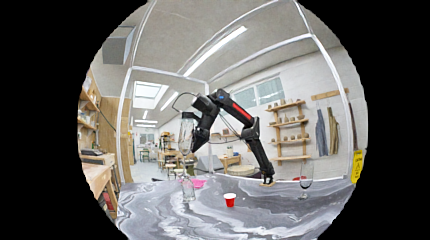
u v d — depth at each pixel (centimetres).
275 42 144.0
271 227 23.7
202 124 44.5
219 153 330.2
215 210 41.1
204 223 30.8
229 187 70.5
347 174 28.6
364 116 67.8
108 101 158.6
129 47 97.1
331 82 122.5
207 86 127.5
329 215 14.8
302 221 20.4
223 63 215.1
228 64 219.4
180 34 122.7
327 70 124.3
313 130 157.0
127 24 59.5
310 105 161.3
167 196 52.6
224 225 29.4
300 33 104.9
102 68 110.3
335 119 116.4
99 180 35.9
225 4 76.6
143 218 25.4
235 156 251.2
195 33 127.0
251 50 173.8
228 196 47.8
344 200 15.5
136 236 13.4
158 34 108.7
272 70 217.8
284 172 192.0
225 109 54.0
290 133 191.3
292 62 180.4
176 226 26.6
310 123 161.9
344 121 107.5
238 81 289.6
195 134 41.4
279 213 30.8
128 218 20.9
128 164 181.1
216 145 341.1
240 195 55.9
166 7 64.1
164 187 66.6
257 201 45.7
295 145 182.3
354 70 70.4
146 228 20.0
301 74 169.5
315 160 148.3
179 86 292.4
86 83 47.7
